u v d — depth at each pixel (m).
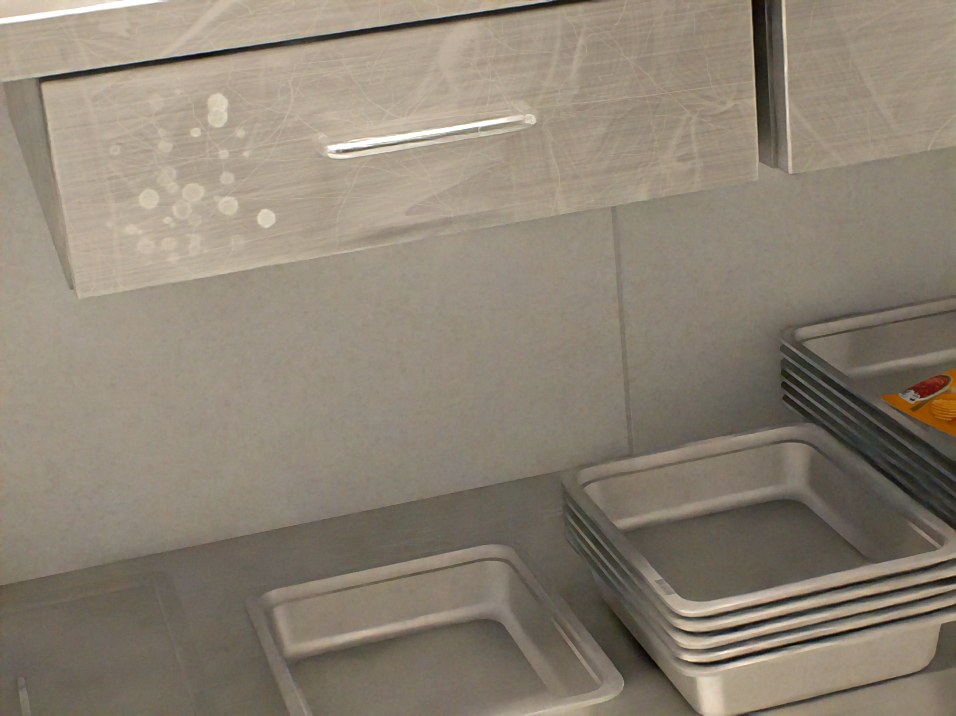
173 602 1.992
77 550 2.149
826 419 2.085
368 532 2.118
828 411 2.071
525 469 2.269
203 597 2.010
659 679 1.774
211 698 1.804
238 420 2.155
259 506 2.192
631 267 2.229
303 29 1.313
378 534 2.111
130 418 2.120
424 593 1.901
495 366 2.220
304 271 2.124
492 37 1.356
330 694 1.802
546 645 1.803
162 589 2.022
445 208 1.384
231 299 2.111
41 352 2.071
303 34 1.314
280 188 1.347
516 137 1.382
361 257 2.137
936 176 2.302
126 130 1.306
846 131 1.452
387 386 2.191
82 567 2.156
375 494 2.227
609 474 1.924
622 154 1.408
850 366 2.201
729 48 1.407
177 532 2.174
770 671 1.685
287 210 1.353
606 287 2.228
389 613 1.895
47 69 1.275
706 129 1.421
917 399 2.022
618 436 2.290
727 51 1.407
